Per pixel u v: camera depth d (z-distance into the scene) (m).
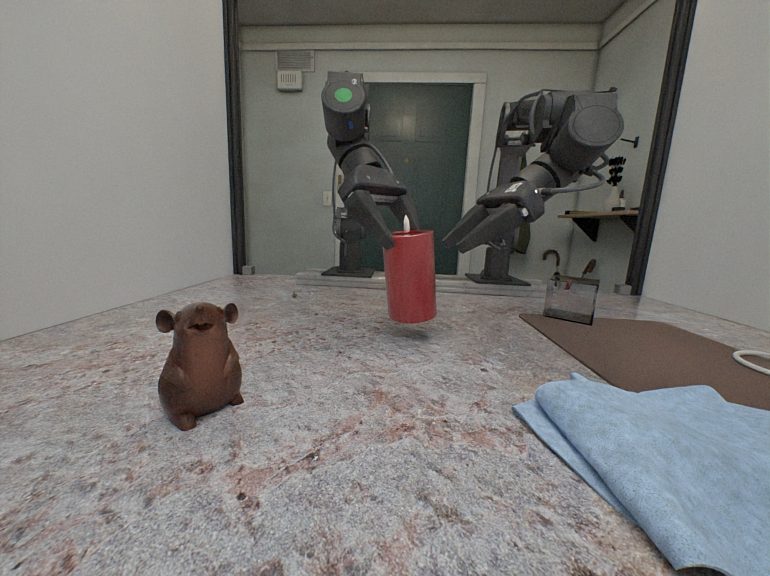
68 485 0.178
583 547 0.154
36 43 0.394
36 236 0.407
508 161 0.713
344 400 0.278
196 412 0.240
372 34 2.073
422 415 0.260
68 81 0.435
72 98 0.442
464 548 0.152
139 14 0.546
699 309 0.659
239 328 0.455
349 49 2.090
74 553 0.141
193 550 0.146
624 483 0.172
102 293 0.506
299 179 2.286
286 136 2.237
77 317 0.467
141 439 0.218
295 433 0.232
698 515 0.161
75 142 0.450
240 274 0.918
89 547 0.144
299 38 2.113
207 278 0.793
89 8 0.458
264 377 0.314
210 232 0.795
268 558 0.144
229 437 0.224
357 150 0.425
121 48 0.515
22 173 0.388
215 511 0.166
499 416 0.262
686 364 0.373
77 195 0.458
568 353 0.404
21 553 0.140
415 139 2.170
